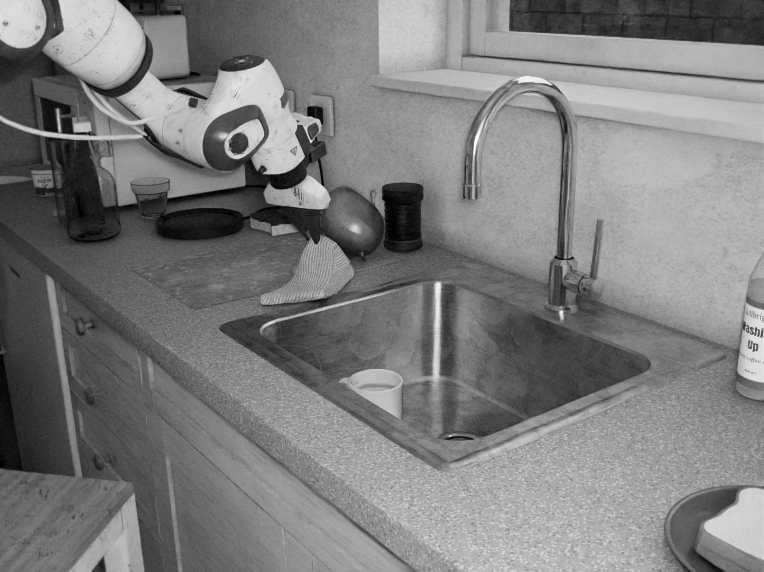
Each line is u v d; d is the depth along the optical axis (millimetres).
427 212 1730
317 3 1888
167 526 1558
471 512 861
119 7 1109
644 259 1329
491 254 1604
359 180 1896
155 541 1635
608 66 1541
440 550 804
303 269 1500
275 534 1186
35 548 1032
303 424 1037
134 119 1981
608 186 1356
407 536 839
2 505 1119
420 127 1694
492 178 1561
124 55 1116
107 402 1728
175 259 1658
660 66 1455
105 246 1752
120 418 1680
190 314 1386
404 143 1744
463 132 1598
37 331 2018
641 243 1327
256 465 1209
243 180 2184
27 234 1845
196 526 1458
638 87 1477
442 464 940
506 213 1551
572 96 1397
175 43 2097
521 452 969
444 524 843
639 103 1312
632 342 1251
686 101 1330
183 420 1381
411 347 1523
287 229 1815
